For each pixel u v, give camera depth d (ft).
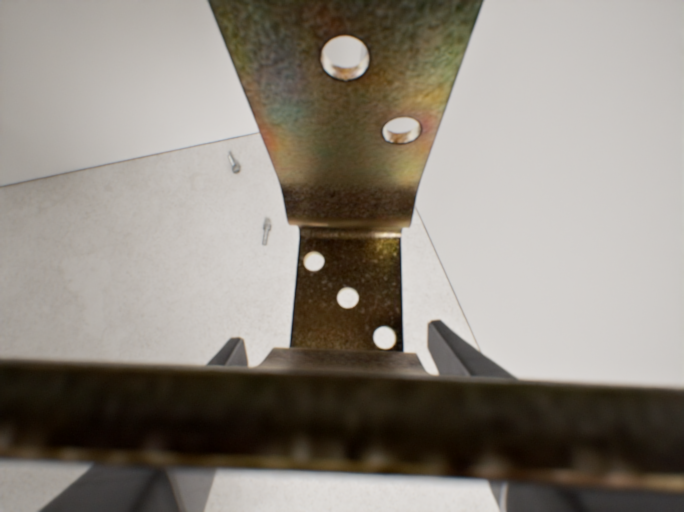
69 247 1.558
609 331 0.862
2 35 1.081
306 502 1.288
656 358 0.764
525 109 0.921
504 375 0.242
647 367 0.791
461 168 1.286
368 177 0.432
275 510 1.272
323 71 0.281
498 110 1.018
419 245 1.704
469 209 1.312
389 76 0.283
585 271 0.881
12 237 1.553
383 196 0.463
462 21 0.237
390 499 1.313
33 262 1.521
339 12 0.234
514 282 1.173
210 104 1.589
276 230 1.670
